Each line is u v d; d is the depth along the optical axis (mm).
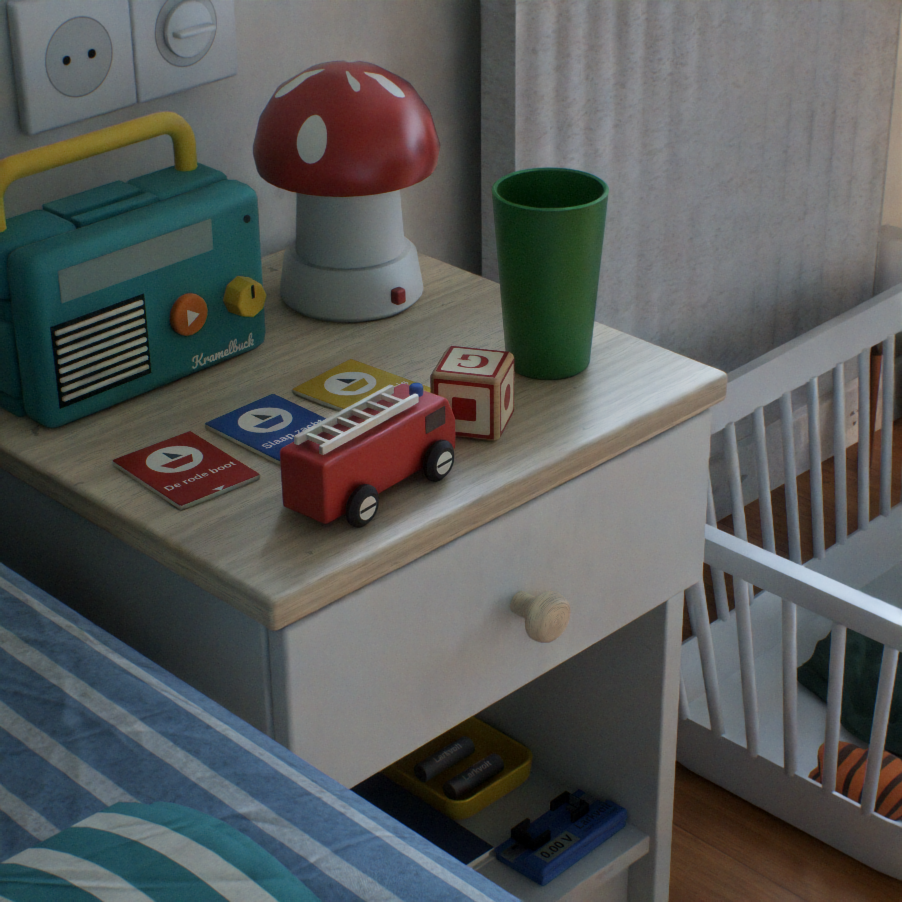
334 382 1245
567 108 1533
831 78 1767
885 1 1786
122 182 1251
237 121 1400
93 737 921
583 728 1445
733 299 1783
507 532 1161
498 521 1152
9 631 994
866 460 1833
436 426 1136
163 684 956
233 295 1248
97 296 1184
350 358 1284
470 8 1523
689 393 1239
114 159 1337
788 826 1580
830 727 1479
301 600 1051
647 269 1671
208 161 1394
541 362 1245
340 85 1275
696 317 1743
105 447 1183
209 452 1168
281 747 919
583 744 1452
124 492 1137
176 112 1360
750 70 1688
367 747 1136
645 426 1216
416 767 1480
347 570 1069
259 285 1253
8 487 1218
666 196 1665
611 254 1639
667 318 1717
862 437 1826
